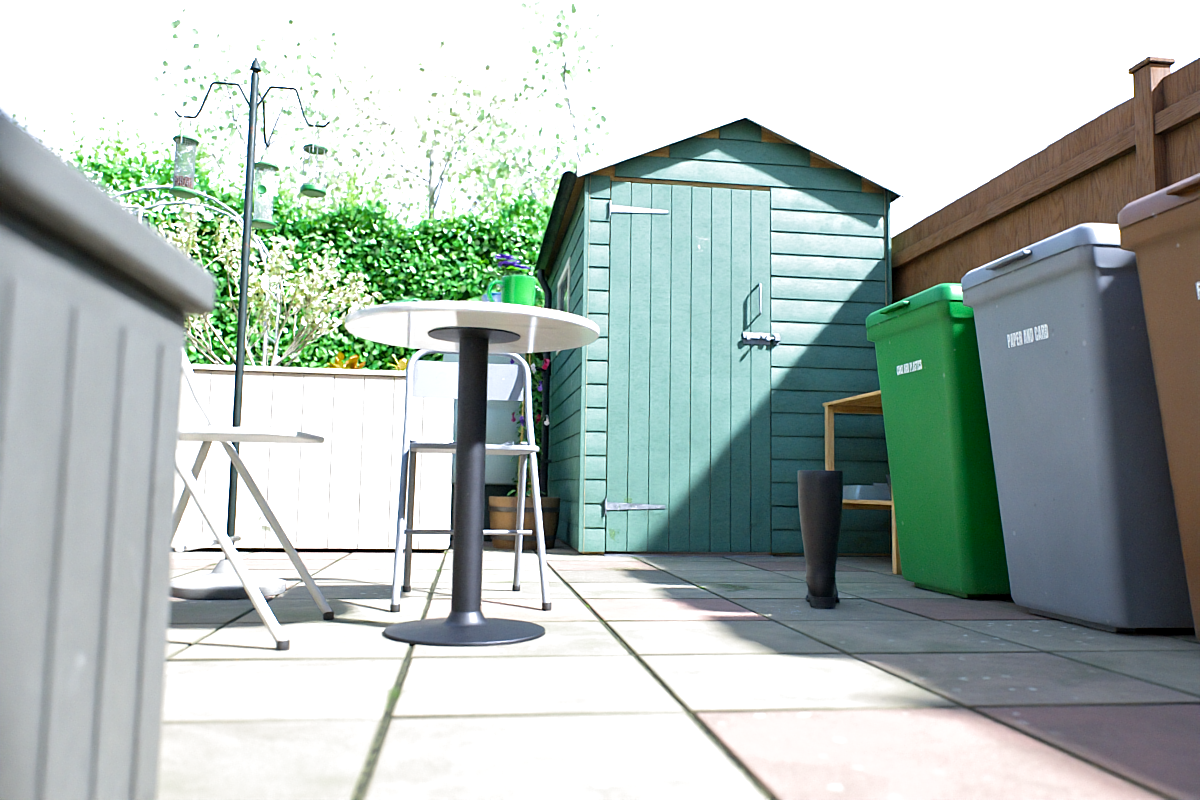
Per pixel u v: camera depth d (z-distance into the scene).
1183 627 2.200
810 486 2.614
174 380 0.865
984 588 2.842
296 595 2.699
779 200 4.707
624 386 4.502
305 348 6.988
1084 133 3.397
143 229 0.725
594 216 4.561
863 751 1.181
